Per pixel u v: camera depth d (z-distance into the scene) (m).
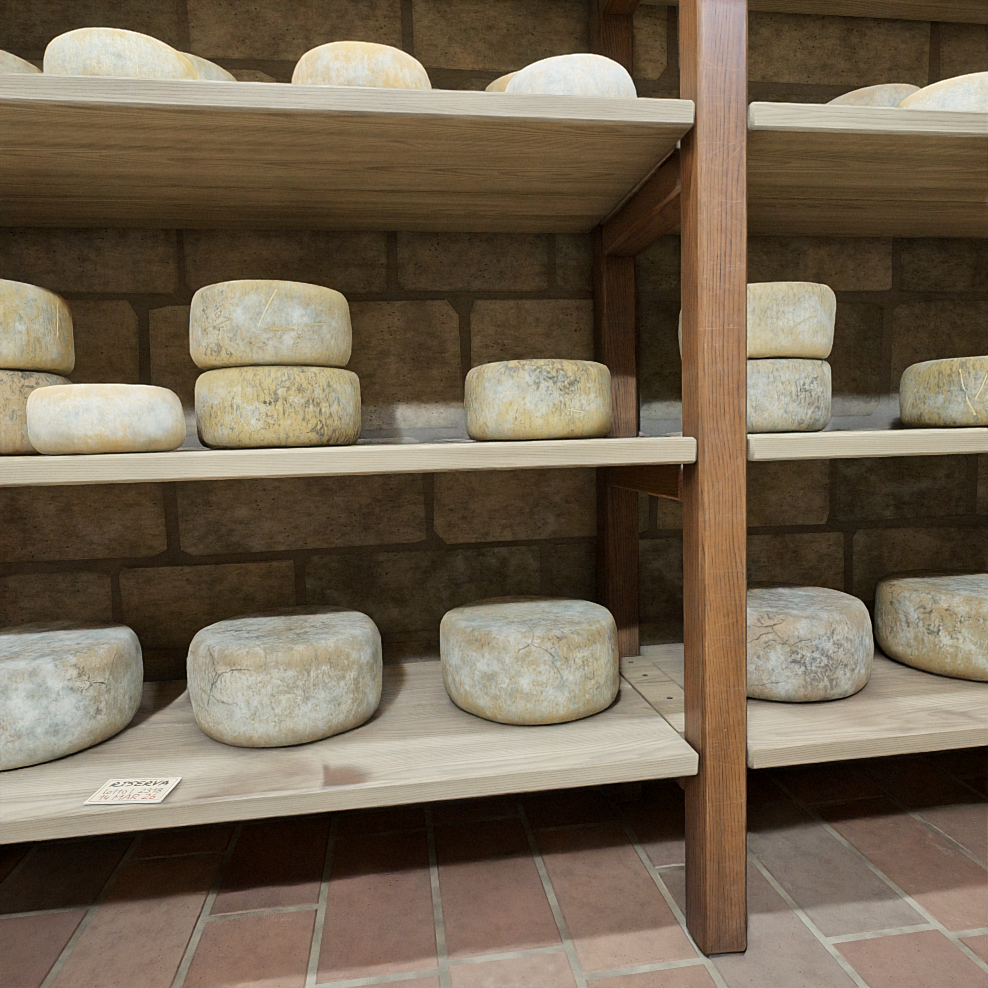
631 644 1.102
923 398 0.994
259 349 0.787
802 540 1.194
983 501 1.237
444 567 1.109
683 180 0.758
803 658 0.874
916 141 0.769
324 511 1.077
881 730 0.809
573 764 0.750
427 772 0.740
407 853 1.007
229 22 1.006
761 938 0.819
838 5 1.091
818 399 0.892
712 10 0.706
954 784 1.155
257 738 0.792
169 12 0.996
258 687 0.783
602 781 0.754
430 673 1.050
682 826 1.056
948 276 1.192
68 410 0.688
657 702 0.911
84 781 0.741
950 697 0.901
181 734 0.854
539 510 1.123
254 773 0.748
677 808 1.107
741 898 0.786
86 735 0.801
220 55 1.008
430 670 1.064
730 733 0.769
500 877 0.946
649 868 0.959
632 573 1.093
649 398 1.137
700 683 0.766
